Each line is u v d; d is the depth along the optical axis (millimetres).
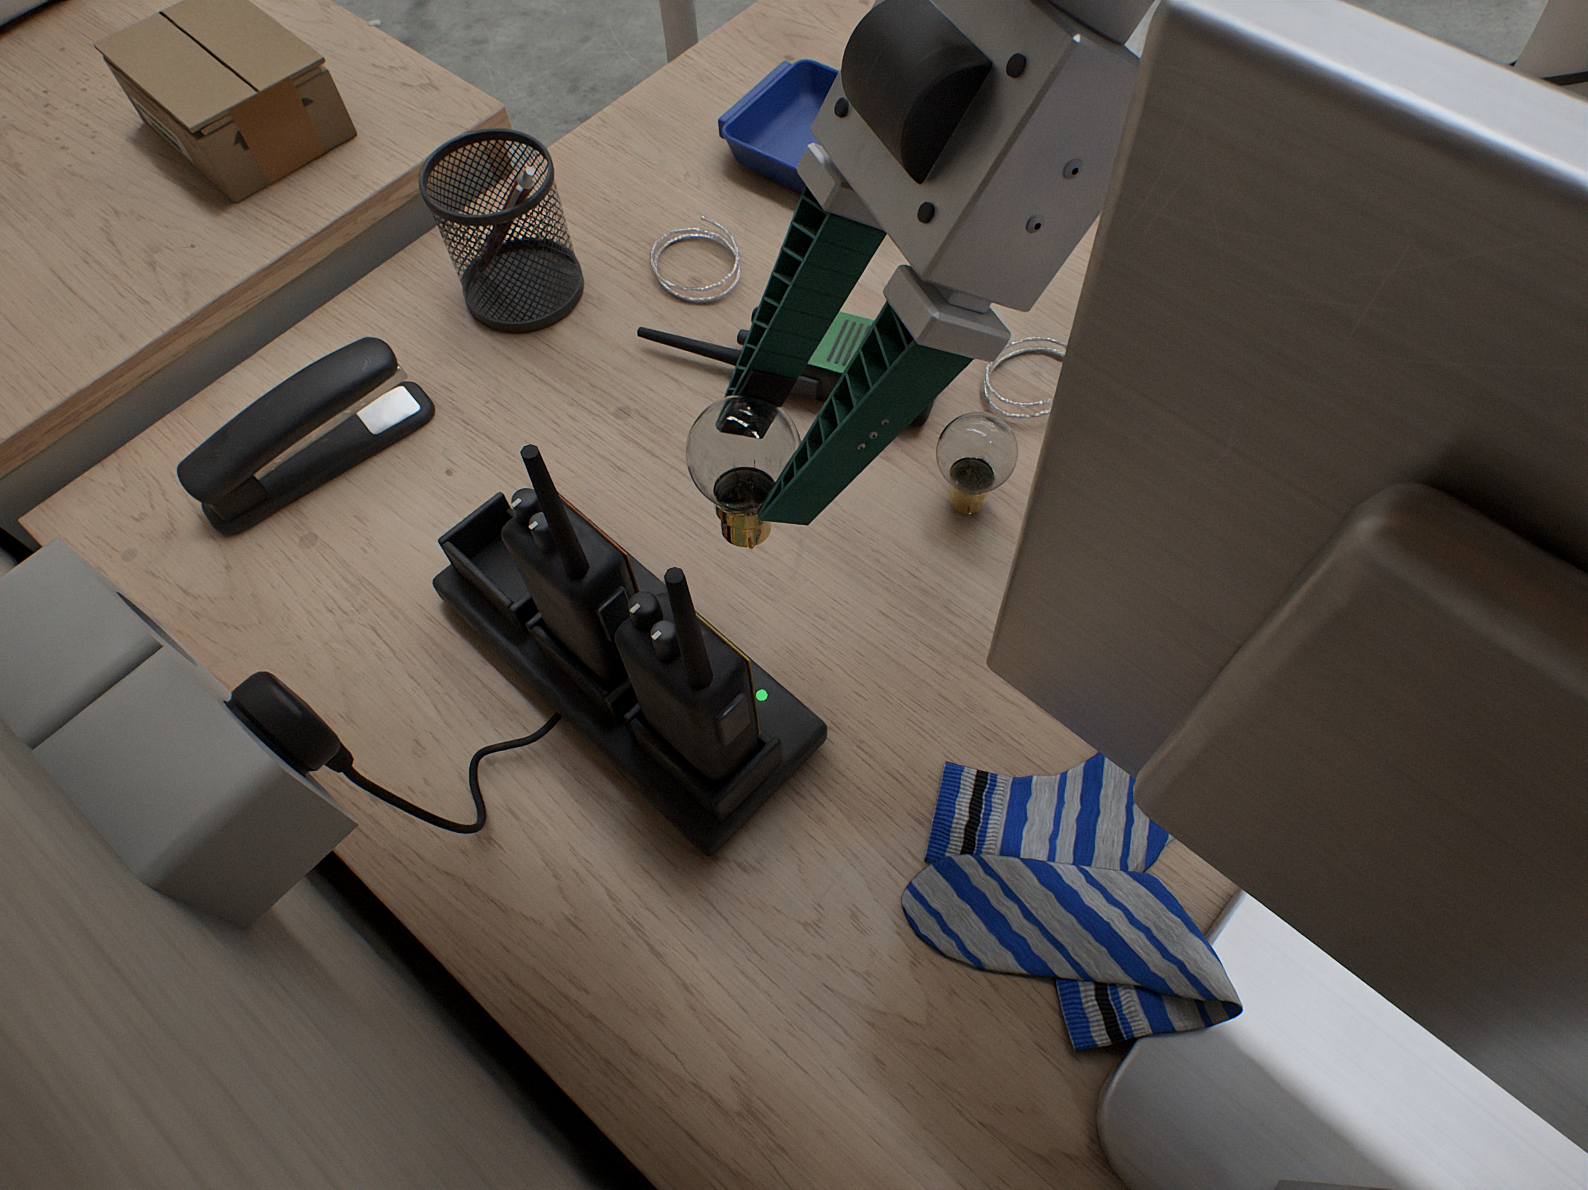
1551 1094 298
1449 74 156
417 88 758
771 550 605
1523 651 184
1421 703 213
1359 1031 461
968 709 553
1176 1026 460
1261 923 485
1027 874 505
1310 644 225
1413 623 198
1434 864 254
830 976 488
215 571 605
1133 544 287
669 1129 458
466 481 634
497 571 574
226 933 330
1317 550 236
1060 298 699
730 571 599
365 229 714
